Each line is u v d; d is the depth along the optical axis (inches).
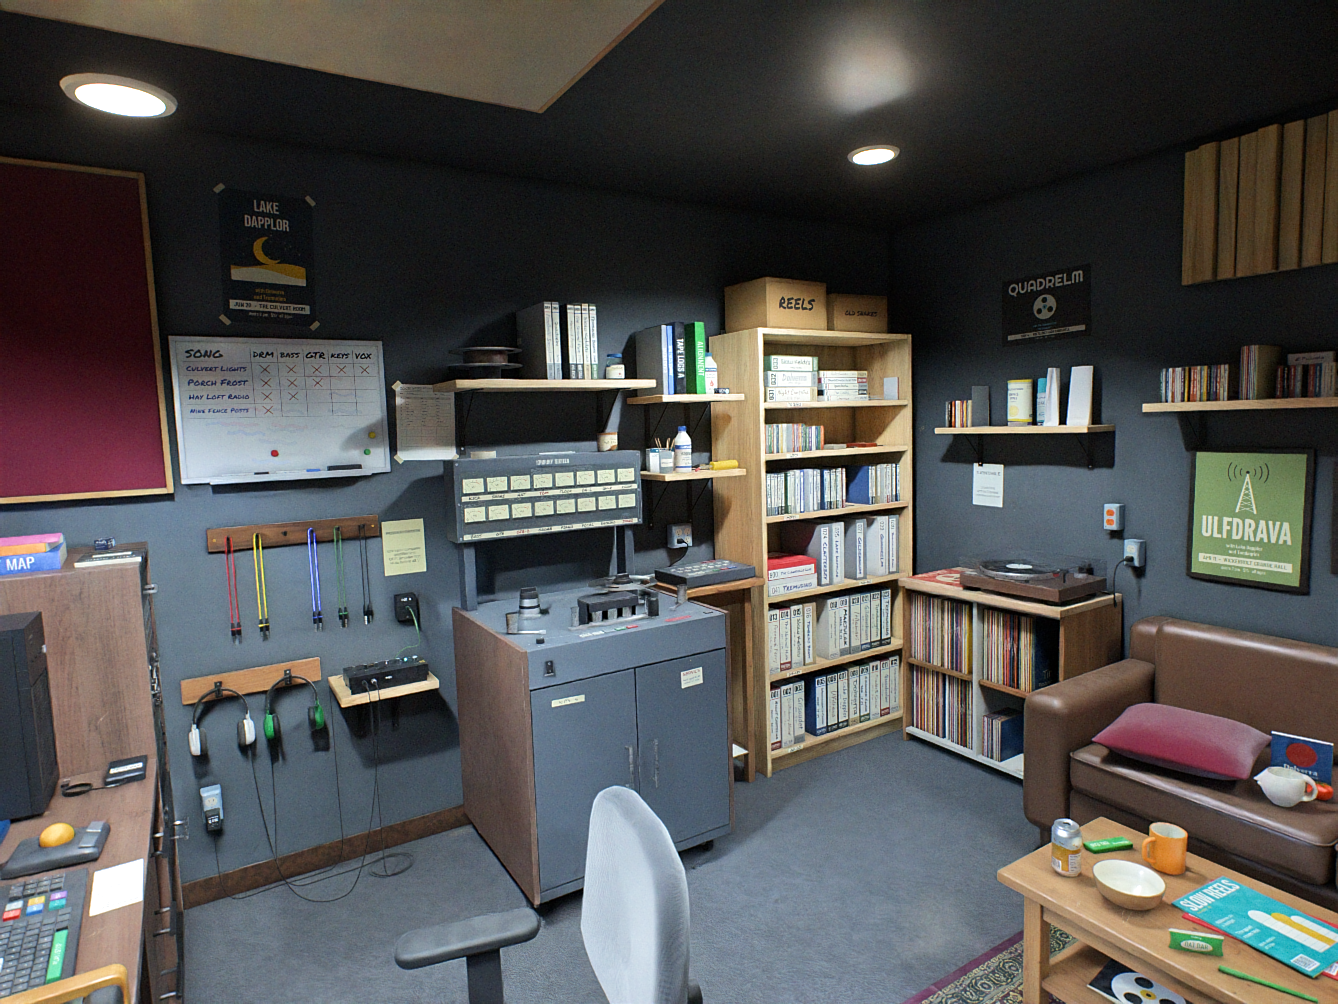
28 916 51.21
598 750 97.50
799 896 100.65
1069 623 119.18
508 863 101.50
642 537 135.41
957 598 134.73
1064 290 131.56
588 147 108.32
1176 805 90.23
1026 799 106.99
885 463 150.29
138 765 74.27
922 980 84.97
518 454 122.53
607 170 118.39
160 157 95.72
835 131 105.37
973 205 145.16
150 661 85.39
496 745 101.94
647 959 39.83
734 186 128.62
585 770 96.71
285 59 59.65
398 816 116.20
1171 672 108.67
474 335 117.65
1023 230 137.07
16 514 90.63
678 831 104.78
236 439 101.54
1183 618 119.65
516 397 121.76
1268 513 108.54
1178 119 105.09
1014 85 92.39
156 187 95.70
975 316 146.64
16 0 50.48
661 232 133.57
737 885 103.49
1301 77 92.76
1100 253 126.04
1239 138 107.14
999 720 131.16
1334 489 102.07
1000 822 117.14
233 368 100.85
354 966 90.21
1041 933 75.43
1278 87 95.49
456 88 65.73
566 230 124.39
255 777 105.68
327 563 108.77
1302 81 93.93
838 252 155.12
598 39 58.19
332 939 95.17
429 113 94.89
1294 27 80.31
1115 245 123.95
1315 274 102.55
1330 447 102.62
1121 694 108.43
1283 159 103.20
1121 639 127.99
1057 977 76.36
